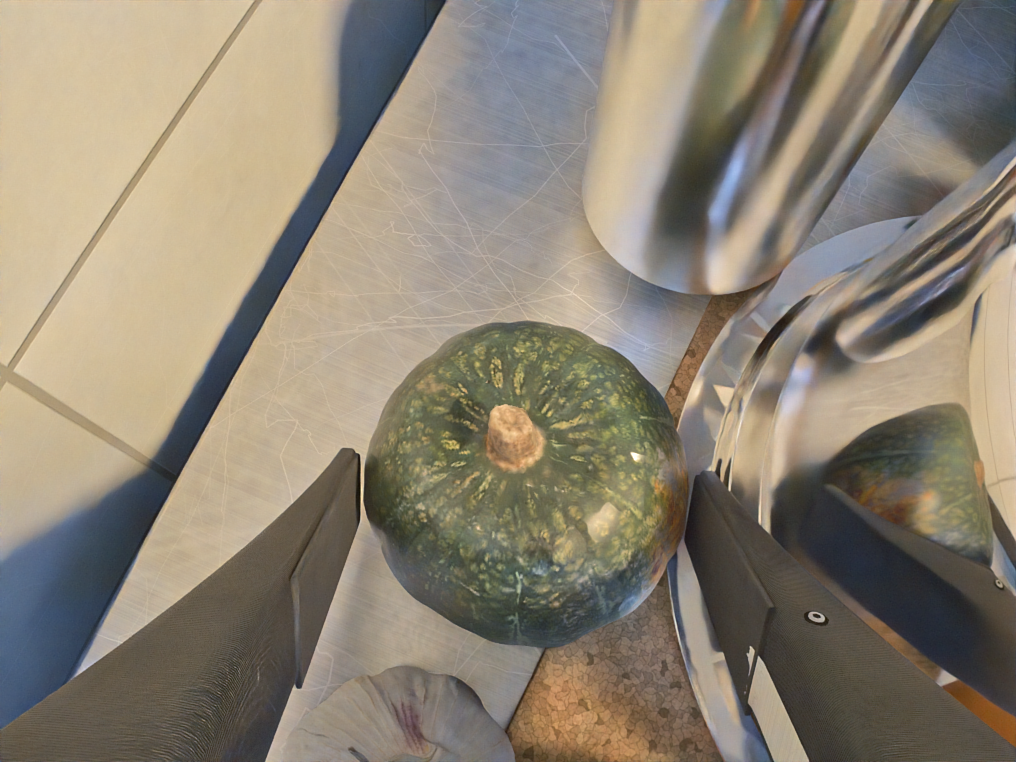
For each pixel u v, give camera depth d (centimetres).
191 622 10.3
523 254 21.9
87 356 17.0
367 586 18.6
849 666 10.3
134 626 17.9
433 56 24.0
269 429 19.7
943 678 11.4
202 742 8.6
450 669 18.1
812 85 13.6
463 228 22.1
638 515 14.7
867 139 16.0
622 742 17.5
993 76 25.6
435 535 14.7
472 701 15.5
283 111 21.5
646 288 21.9
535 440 14.6
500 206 22.4
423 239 21.9
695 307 21.8
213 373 23.8
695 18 13.4
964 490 10.6
